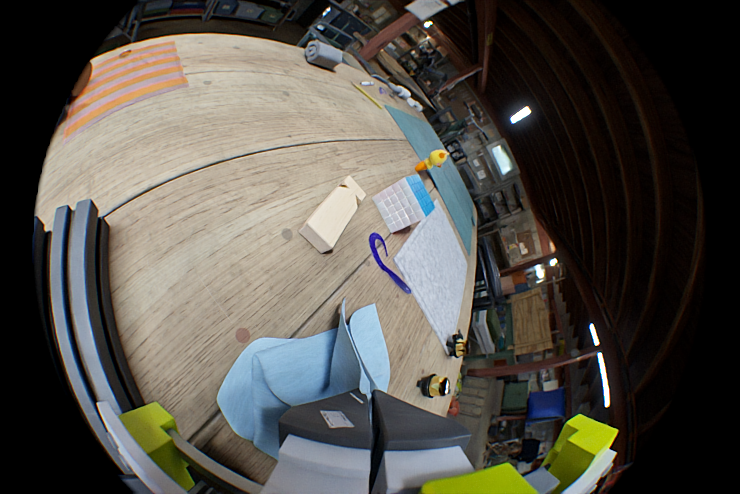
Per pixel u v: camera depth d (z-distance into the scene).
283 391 0.098
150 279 0.072
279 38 1.483
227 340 0.104
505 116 2.965
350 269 0.214
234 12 0.732
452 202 0.658
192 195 0.108
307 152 0.217
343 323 0.131
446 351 0.317
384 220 0.293
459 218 0.662
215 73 0.127
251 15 0.935
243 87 0.160
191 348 0.082
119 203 0.055
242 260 0.132
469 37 1.515
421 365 0.253
